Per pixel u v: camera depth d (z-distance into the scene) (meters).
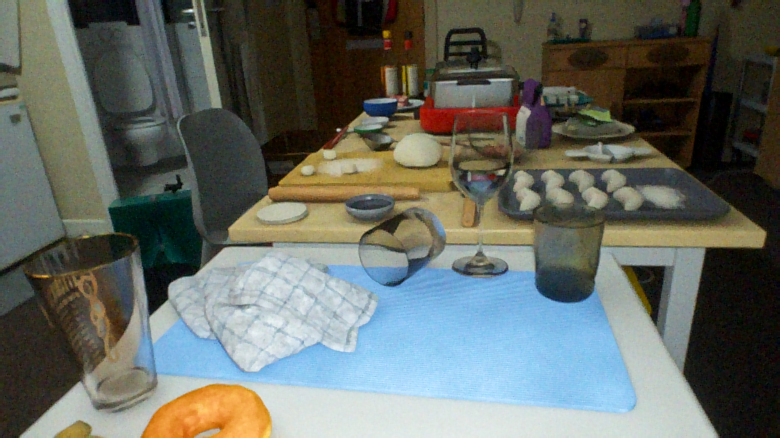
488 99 1.341
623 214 0.754
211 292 0.606
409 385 0.475
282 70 3.531
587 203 0.822
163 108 3.714
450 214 0.834
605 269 0.669
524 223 0.779
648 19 3.256
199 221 1.614
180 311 0.593
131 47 3.707
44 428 0.457
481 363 0.499
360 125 1.478
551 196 0.834
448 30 3.476
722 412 1.374
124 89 3.698
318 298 0.553
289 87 3.664
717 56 3.269
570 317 0.564
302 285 0.552
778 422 1.330
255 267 0.556
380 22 3.422
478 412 0.443
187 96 4.015
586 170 0.951
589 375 0.473
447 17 3.446
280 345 0.507
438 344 0.532
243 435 0.388
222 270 0.698
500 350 0.516
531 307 0.588
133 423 0.456
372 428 0.433
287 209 0.881
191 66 3.919
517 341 0.529
